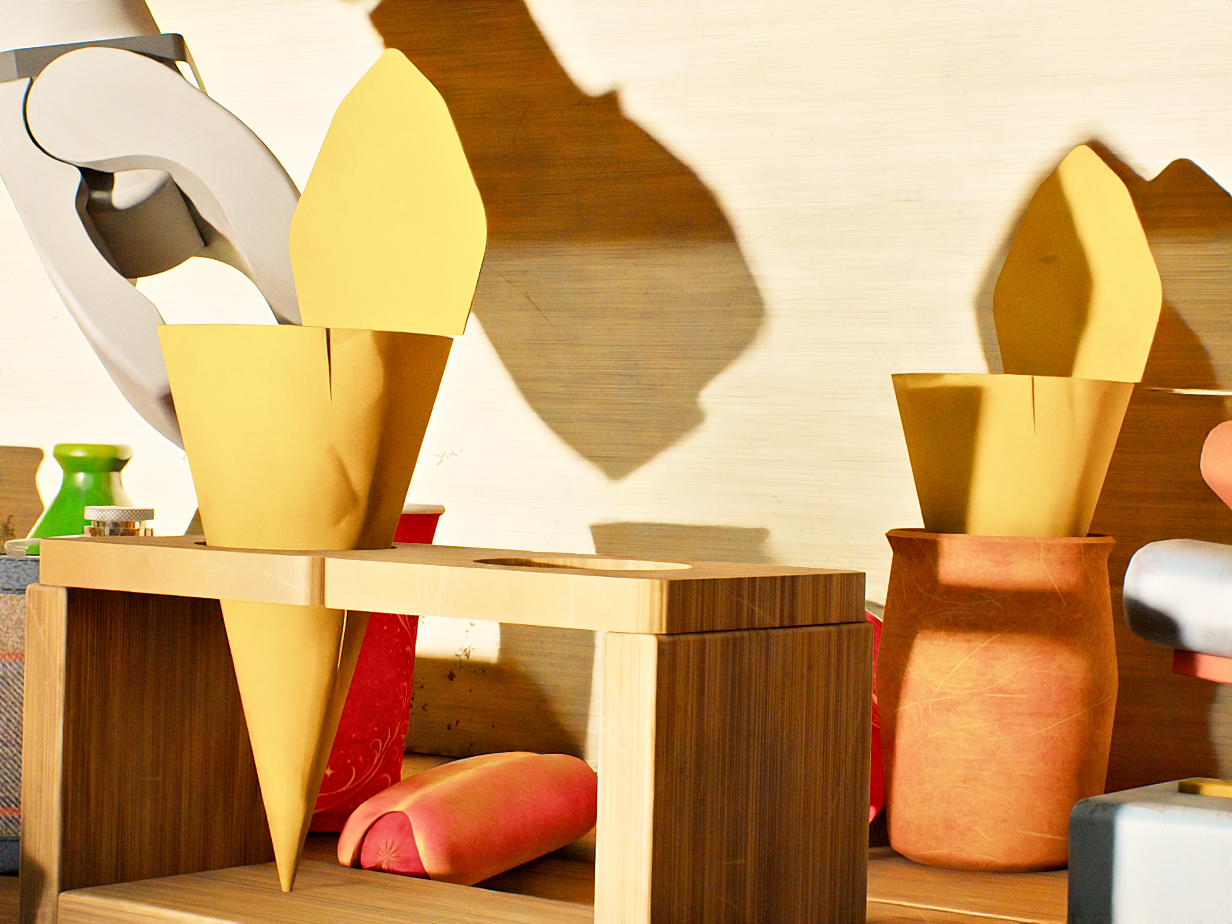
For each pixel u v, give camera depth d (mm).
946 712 925
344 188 816
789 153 1114
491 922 742
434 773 884
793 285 1112
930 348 1077
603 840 657
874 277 1091
